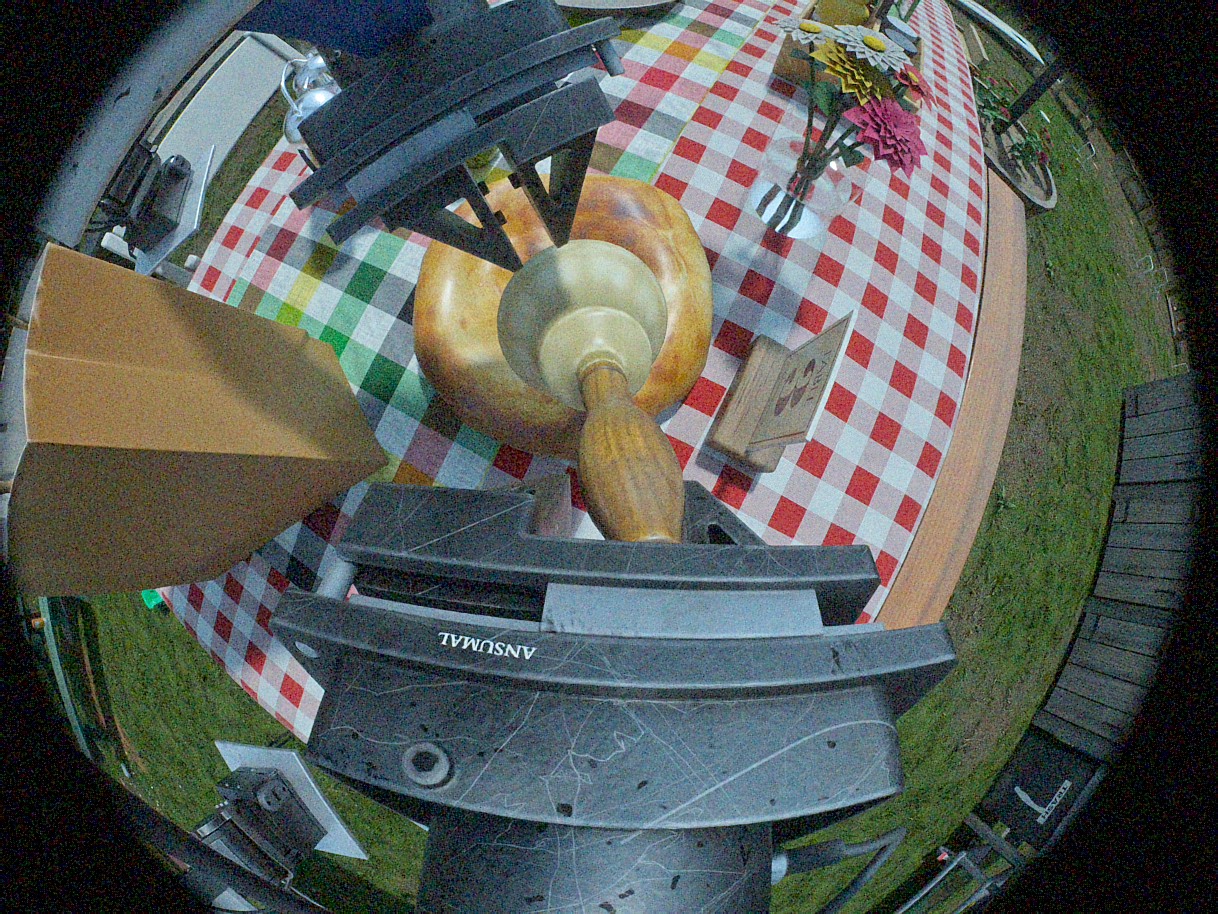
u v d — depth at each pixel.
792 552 0.070
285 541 0.347
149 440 0.116
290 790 0.314
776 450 0.317
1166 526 0.524
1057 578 1.043
